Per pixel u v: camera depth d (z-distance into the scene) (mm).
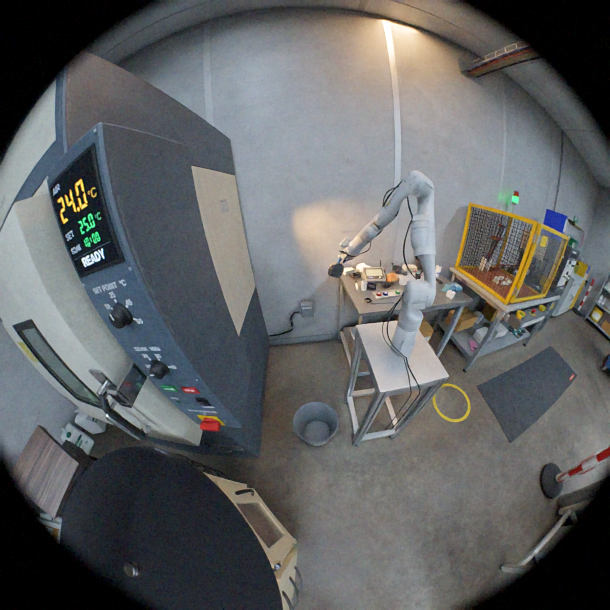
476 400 1117
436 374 610
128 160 130
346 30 388
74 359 209
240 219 1126
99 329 234
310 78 659
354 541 527
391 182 1110
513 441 712
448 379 1357
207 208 660
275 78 643
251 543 184
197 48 374
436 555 325
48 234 110
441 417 1093
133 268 176
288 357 1777
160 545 125
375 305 1035
